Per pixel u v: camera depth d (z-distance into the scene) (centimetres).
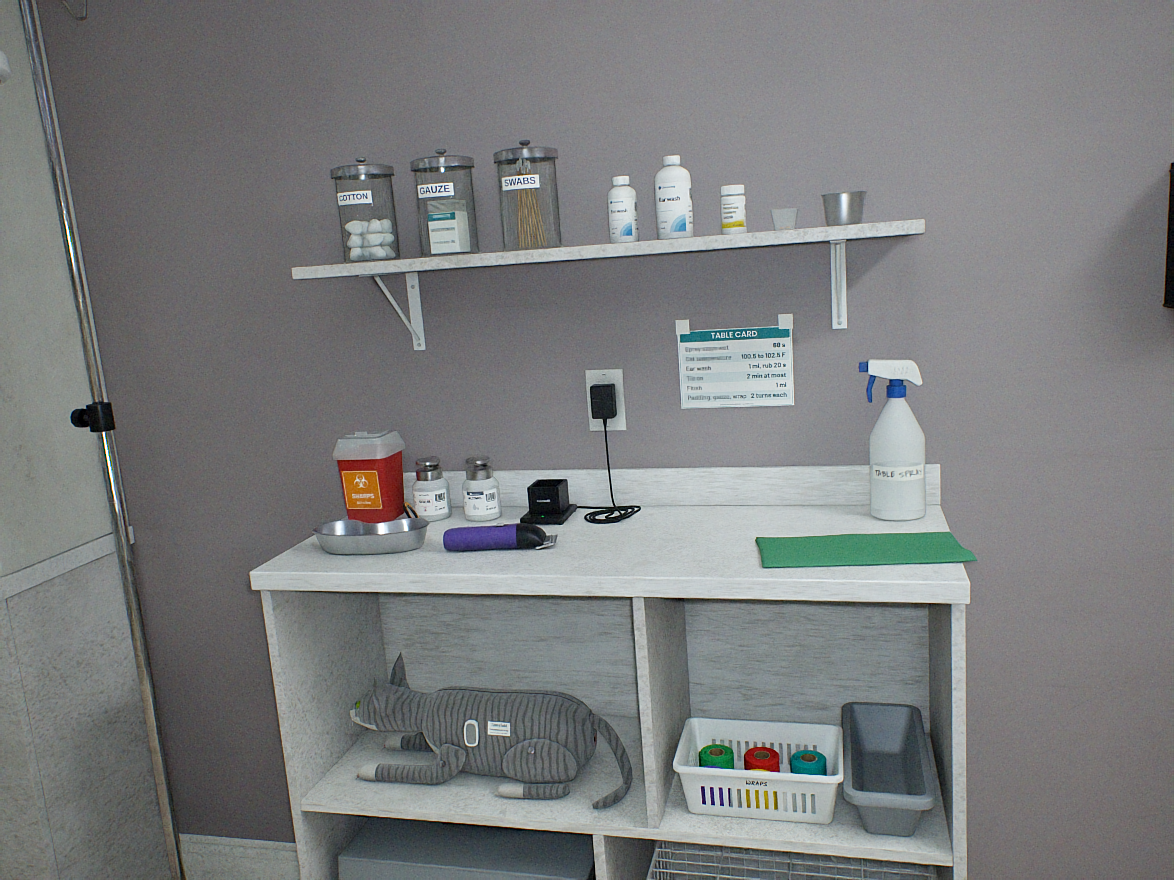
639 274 171.1
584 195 170.6
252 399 195.7
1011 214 154.6
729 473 173.0
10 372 180.6
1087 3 146.3
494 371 181.6
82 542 196.4
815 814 147.7
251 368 194.3
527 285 176.6
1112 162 149.7
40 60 156.6
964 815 137.2
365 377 188.5
